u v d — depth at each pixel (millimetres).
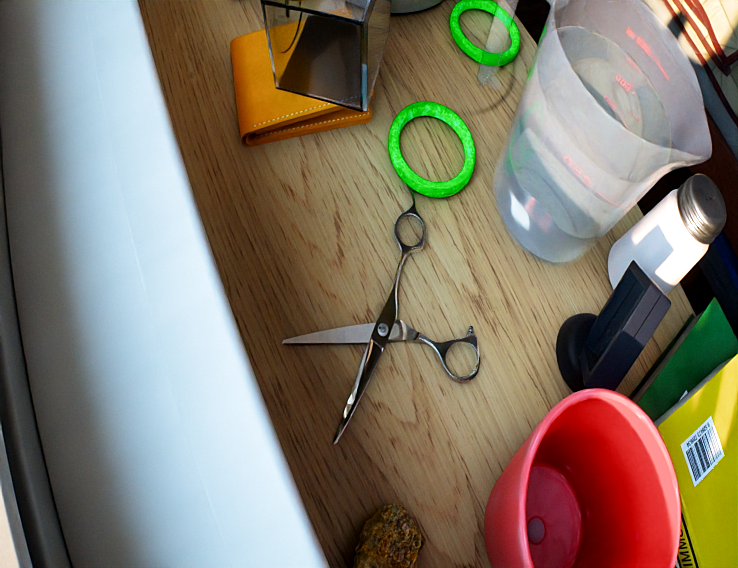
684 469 271
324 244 357
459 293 357
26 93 197
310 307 340
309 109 370
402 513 276
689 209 285
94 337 165
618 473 268
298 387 320
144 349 166
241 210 358
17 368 151
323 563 152
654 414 307
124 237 179
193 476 155
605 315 336
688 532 260
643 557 235
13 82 199
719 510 264
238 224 354
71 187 184
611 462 271
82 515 144
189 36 411
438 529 300
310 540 153
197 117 381
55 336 163
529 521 299
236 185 364
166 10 420
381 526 268
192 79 394
